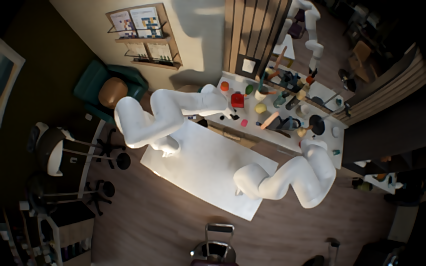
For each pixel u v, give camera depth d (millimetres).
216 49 858
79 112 1429
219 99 569
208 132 976
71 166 1459
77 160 1570
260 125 975
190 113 528
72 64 1044
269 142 1035
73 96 1248
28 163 701
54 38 626
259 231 1484
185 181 911
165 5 575
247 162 912
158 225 1585
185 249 1485
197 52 949
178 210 1623
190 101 493
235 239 1485
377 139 487
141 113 409
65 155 1325
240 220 1544
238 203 854
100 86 1483
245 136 1132
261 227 1496
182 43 893
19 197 482
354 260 960
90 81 1314
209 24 663
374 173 660
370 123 581
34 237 525
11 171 419
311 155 389
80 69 1194
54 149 600
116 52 1203
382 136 439
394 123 326
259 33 586
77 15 597
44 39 508
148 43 942
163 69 1340
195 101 514
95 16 655
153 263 1433
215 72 1125
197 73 1230
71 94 1206
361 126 687
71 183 1476
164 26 741
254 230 1494
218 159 930
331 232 1315
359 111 636
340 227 1303
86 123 1612
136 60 1181
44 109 863
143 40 834
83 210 1510
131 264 1421
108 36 934
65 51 860
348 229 1253
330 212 1411
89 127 1692
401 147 247
